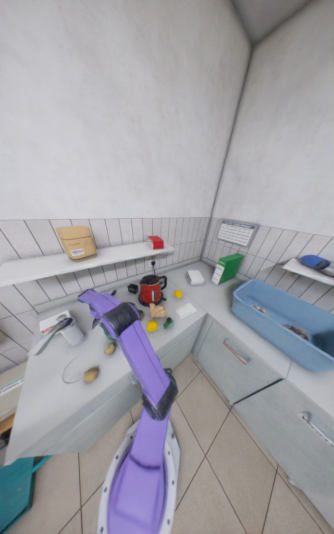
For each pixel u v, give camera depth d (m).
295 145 0.712
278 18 0.621
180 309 0.814
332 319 0.649
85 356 0.539
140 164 0.677
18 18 0.338
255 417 0.737
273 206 0.863
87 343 0.587
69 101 0.448
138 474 0.241
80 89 0.450
